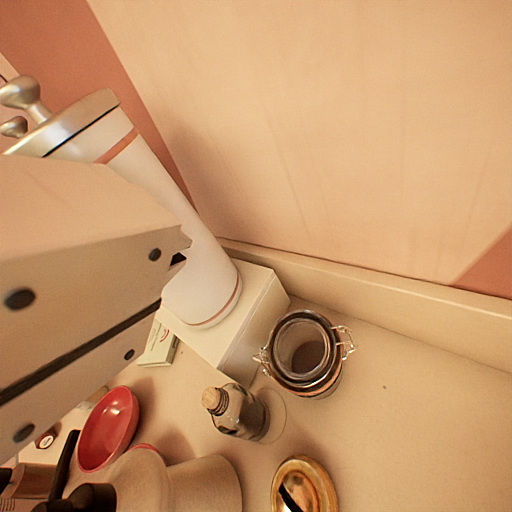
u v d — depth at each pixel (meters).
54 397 0.091
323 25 0.108
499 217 0.126
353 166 0.152
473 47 0.088
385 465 0.191
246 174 0.219
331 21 0.105
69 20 0.199
